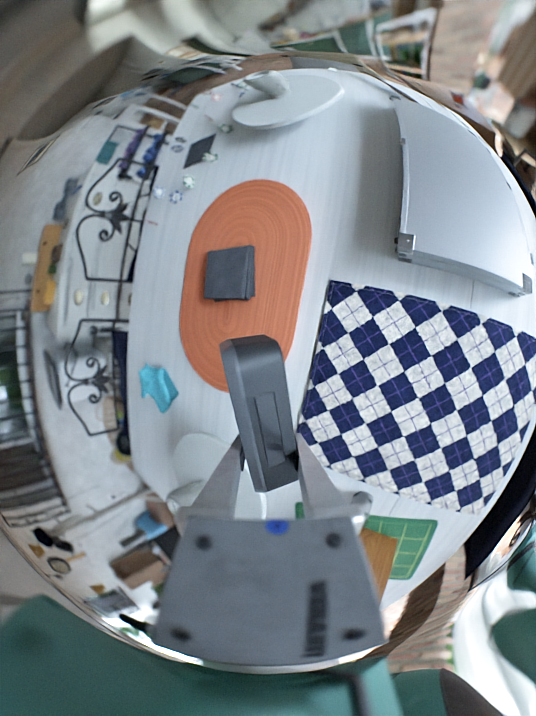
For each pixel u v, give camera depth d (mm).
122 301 1279
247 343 161
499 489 238
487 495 250
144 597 2671
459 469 284
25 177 402
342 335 368
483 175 150
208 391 540
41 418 1342
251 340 172
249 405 157
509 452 231
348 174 320
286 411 166
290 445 174
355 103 260
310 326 399
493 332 245
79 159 900
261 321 432
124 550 2288
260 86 230
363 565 63
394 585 344
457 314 273
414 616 468
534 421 203
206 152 458
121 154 1204
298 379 422
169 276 571
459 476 284
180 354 577
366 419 363
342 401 381
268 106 300
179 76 1035
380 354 341
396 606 996
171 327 584
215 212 458
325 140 323
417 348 311
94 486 1877
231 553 73
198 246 492
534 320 197
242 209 422
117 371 1790
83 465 1752
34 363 1239
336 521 87
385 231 312
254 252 408
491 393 254
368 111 256
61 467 1530
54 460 1464
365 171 304
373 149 285
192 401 575
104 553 1965
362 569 61
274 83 220
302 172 360
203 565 66
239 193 421
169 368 608
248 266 404
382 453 353
